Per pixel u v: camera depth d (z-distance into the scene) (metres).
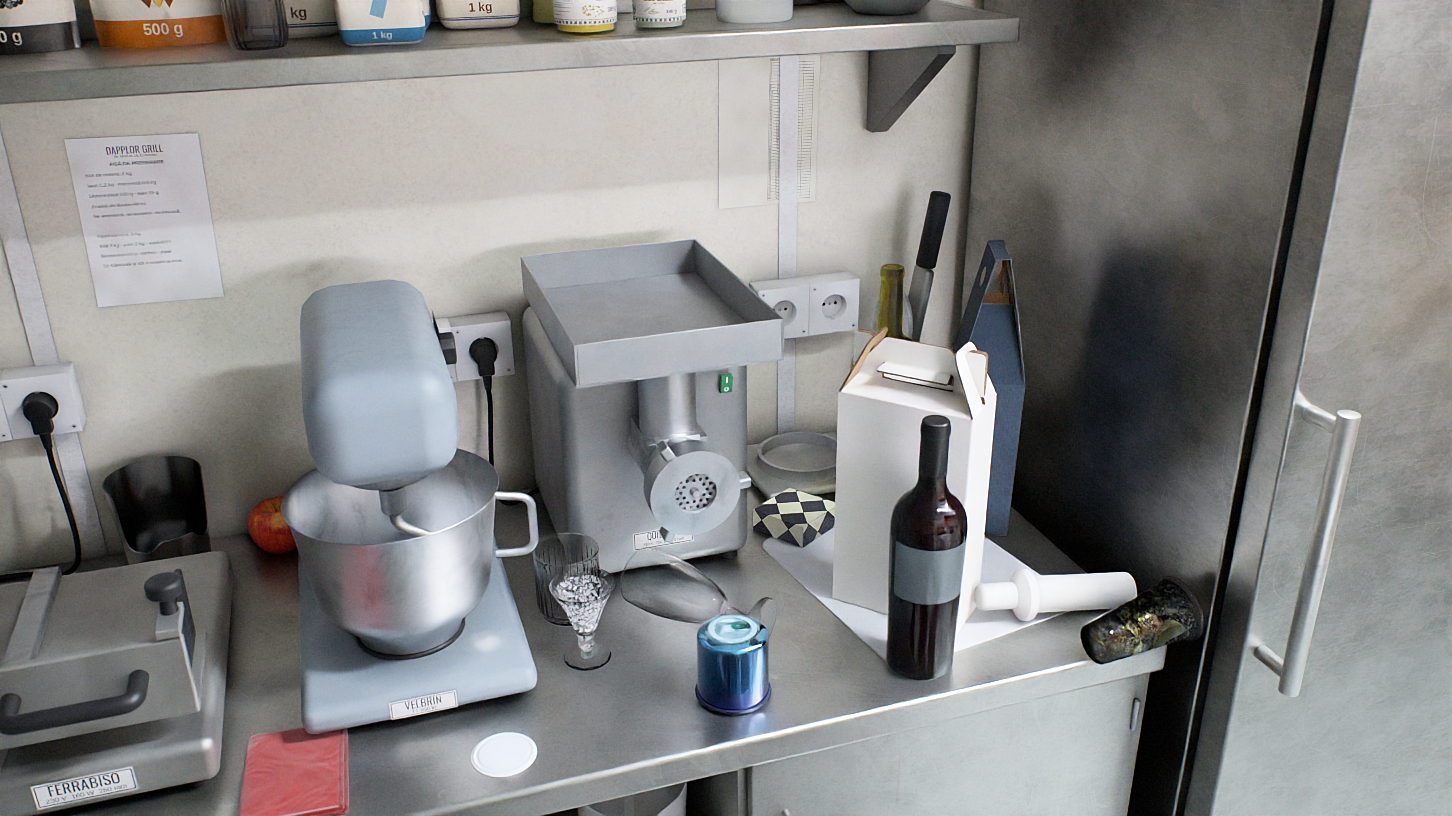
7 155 1.434
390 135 1.562
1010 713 1.436
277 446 1.675
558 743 1.290
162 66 1.227
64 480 1.602
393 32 1.318
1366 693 1.485
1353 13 1.113
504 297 1.694
